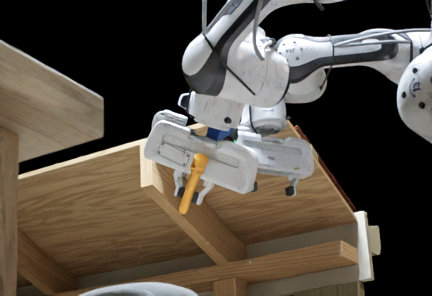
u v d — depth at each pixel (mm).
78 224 2354
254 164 1387
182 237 2338
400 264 14194
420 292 13861
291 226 2228
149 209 2246
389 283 14129
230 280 2189
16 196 638
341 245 2056
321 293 2156
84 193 2225
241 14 1206
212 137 1444
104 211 2282
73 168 2140
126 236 2371
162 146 1422
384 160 42685
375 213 15631
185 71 1266
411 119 867
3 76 581
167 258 2440
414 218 13742
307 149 1711
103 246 2433
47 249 2492
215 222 2203
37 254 2467
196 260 2402
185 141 1413
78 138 677
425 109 846
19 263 2384
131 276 2505
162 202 2024
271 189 2106
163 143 1421
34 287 2696
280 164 1668
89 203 2260
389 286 13600
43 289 2481
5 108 613
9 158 641
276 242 2285
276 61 1297
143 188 1987
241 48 1263
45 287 2468
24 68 605
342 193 2188
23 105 610
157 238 2358
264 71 1276
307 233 2245
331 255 2061
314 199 2118
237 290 2182
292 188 1672
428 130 855
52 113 628
